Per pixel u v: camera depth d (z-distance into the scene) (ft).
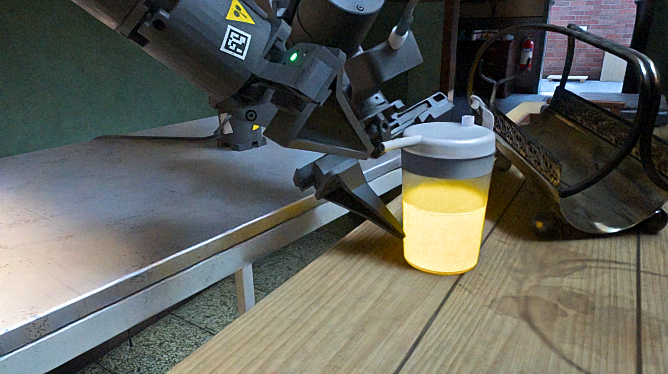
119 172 1.946
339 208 1.815
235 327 1.062
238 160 2.086
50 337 1.031
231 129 2.217
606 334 1.020
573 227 1.535
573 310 1.104
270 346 0.997
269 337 1.026
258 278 6.550
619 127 1.619
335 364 0.942
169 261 1.231
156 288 1.221
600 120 1.708
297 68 0.755
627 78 8.898
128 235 1.364
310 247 7.419
